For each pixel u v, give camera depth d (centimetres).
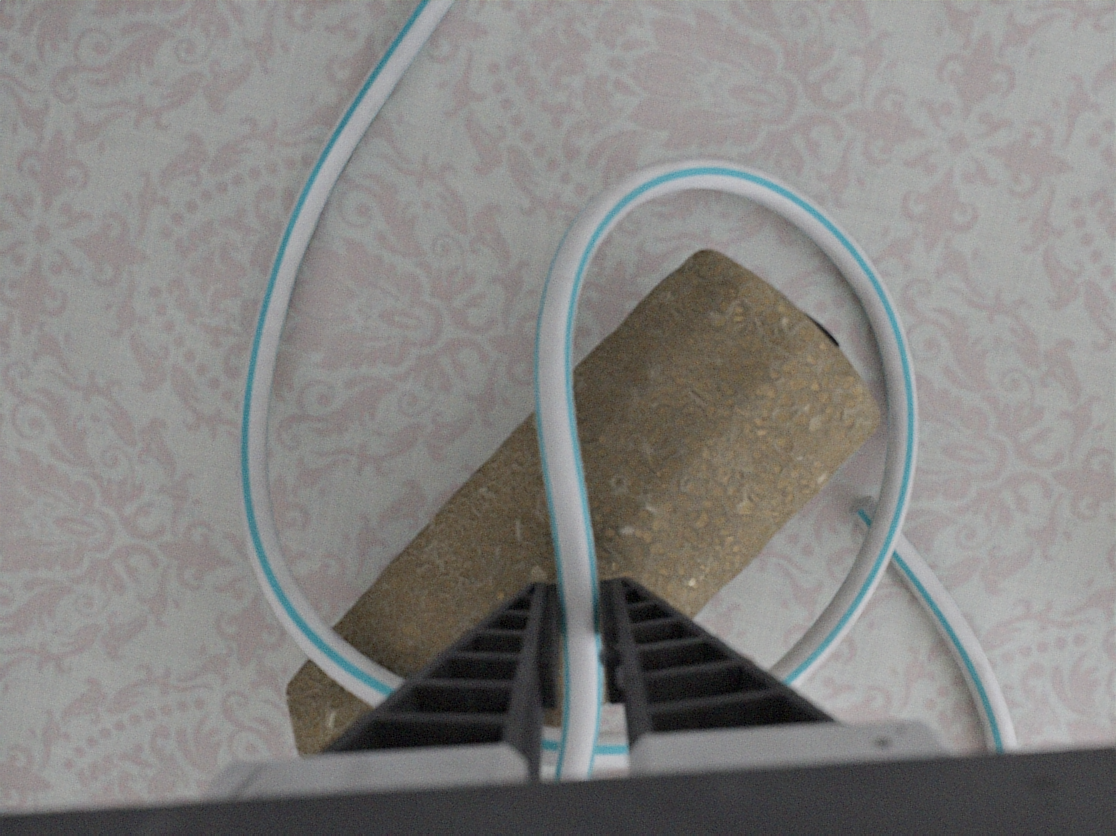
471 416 19.1
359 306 19.0
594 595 13.0
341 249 18.9
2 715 20.3
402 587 15.6
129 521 19.7
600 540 14.2
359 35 18.5
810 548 19.1
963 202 18.3
